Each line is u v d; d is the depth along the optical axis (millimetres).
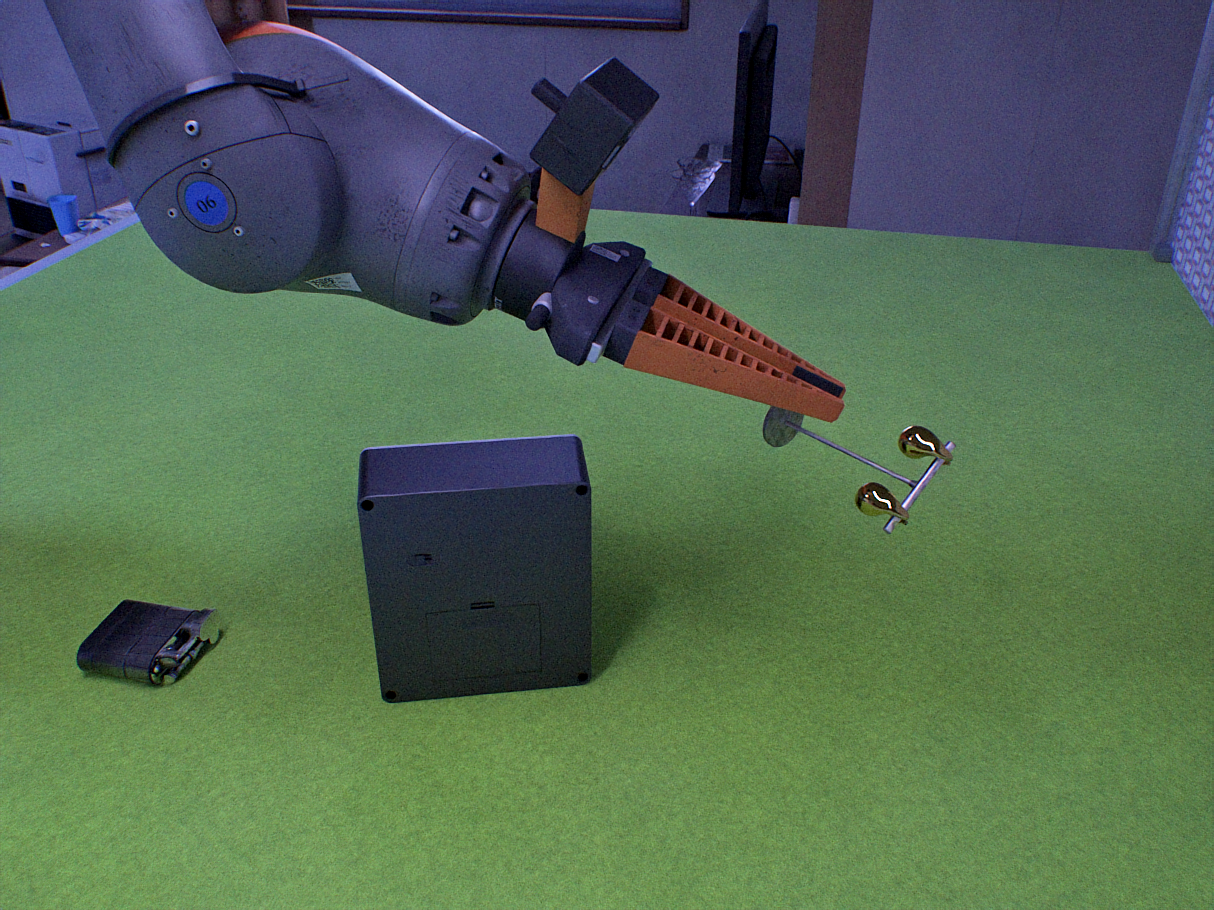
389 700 625
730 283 1229
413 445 603
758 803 563
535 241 553
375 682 643
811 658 664
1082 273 1266
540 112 3717
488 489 565
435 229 532
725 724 614
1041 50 2061
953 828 549
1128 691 639
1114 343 1088
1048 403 970
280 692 635
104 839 540
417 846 538
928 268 1277
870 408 959
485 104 3746
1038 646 675
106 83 487
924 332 1109
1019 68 2085
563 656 628
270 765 584
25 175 3813
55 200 2841
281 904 508
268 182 493
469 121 3788
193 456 877
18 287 1207
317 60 528
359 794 567
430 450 598
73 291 1197
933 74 2125
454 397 973
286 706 624
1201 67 1211
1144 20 1999
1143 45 2019
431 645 610
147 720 613
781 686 642
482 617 606
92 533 779
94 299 1176
